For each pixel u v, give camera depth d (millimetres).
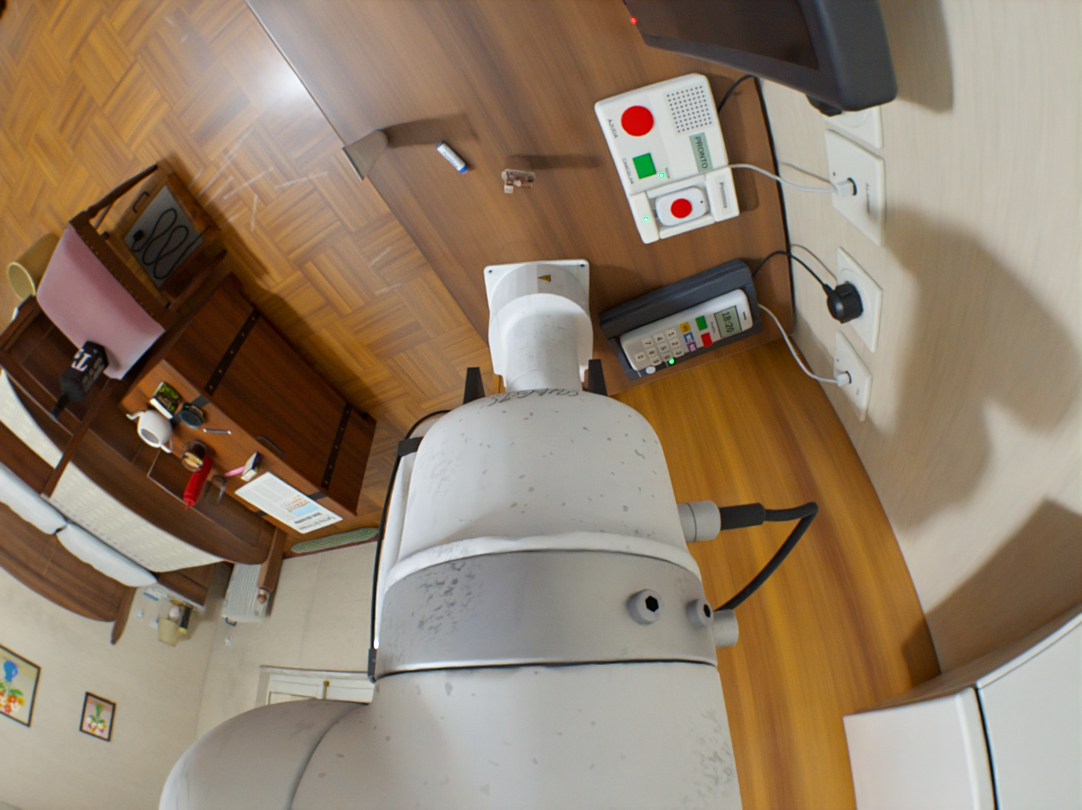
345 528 2654
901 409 359
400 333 1580
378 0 306
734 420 641
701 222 471
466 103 399
